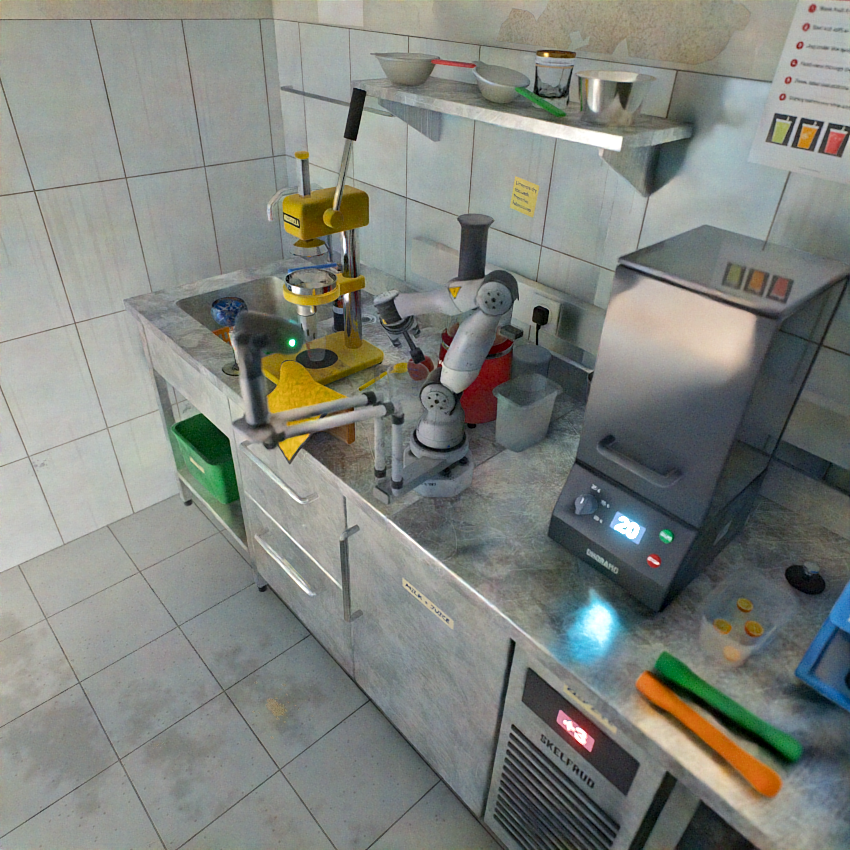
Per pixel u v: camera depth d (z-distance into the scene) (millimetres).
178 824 1563
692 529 998
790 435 1223
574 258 1489
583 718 1026
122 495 2375
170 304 1984
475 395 1448
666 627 1049
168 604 2101
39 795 1605
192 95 1927
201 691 1852
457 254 1730
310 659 1952
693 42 1140
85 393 2108
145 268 2061
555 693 1058
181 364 1899
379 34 1684
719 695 922
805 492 1261
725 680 972
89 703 1810
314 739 1749
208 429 2373
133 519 2417
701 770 859
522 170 1506
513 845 1401
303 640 2007
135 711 1795
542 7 1327
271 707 1820
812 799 833
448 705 1373
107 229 1931
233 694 1848
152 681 1873
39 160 1736
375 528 1321
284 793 1631
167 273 2117
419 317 1963
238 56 1967
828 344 1152
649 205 1306
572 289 1525
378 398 1070
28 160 1719
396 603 1378
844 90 999
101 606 2084
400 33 1639
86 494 2273
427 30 1571
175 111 1914
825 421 1166
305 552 1676
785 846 786
